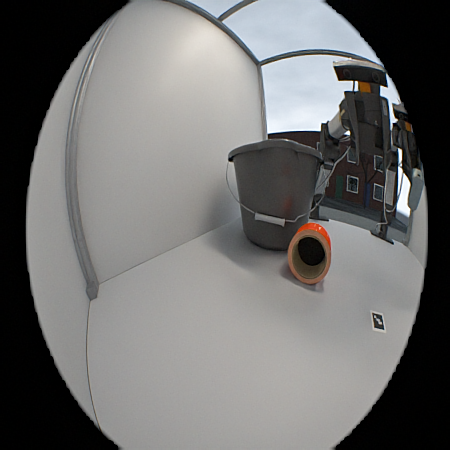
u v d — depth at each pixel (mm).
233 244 412
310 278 215
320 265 220
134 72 160
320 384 64
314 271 225
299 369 94
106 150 183
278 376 96
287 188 269
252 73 578
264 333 153
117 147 207
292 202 280
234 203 633
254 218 346
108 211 221
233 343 145
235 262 323
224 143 511
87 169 149
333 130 269
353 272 204
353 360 58
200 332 161
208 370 112
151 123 266
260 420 55
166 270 295
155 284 247
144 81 199
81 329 69
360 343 69
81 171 134
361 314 107
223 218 585
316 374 78
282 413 55
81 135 105
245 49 460
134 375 79
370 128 72
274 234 324
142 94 212
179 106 317
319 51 248
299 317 162
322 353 98
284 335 143
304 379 80
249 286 245
